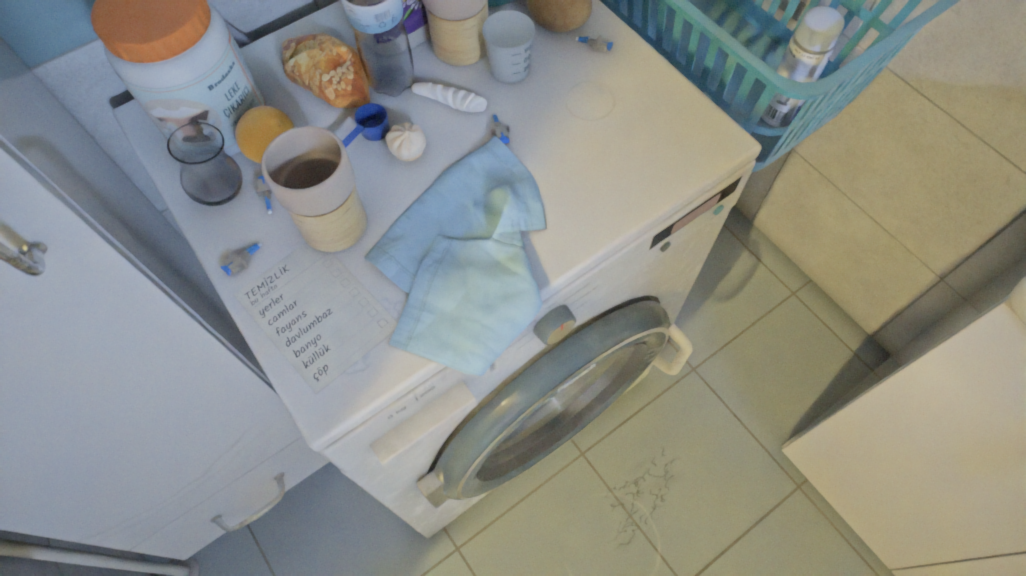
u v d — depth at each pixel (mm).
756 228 1710
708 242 959
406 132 743
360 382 652
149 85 660
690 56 949
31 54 751
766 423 1487
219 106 710
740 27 1192
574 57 839
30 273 523
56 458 791
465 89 817
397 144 746
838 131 1318
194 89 676
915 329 1441
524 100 808
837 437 1154
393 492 926
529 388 843
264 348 668
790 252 1652
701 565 1358
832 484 1260
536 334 751
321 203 628
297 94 815
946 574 1107
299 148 661
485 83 821
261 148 714
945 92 1089
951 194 1184
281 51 847
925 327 1413
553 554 1369
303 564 1364
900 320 1464
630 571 1354
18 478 776
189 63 655
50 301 610
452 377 710
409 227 726
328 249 706
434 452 902
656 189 750
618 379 1162
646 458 1454
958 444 908
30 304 599
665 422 1489
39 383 680
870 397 1013
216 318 900
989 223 1153
